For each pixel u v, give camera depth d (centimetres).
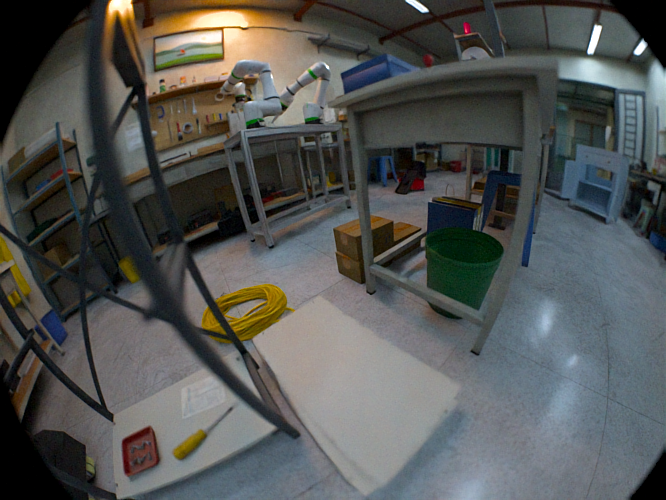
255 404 27.5
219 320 46.3
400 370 45.5
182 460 22.7
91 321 78.8
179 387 40.2
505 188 114.0
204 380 43.3
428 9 143.9
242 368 47.8
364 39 231.3
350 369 47.7
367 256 77.8
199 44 109.3
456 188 254.0
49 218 61.4
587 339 41.5
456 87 29.1
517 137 27.3
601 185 129.5
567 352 41.8
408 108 42.1
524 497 14.9
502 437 30.2
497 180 84.0
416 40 250.4
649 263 51.4
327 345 55.2
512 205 176.9
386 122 48.9
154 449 21.3
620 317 39.5
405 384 41.9
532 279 77.3
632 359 23.7
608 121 185.0
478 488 21.7
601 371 29.5
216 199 182.4
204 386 41.6
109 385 41.6
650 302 32.8
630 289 46.7
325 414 37.6
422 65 335.5
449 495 22.5
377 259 83.3
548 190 224.3
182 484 21.9
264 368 59.5
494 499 17.9
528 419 31.1
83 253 20.1
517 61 16.1
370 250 77.2
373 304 82.1
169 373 54.4
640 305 36.3
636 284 46.5
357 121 54.3
